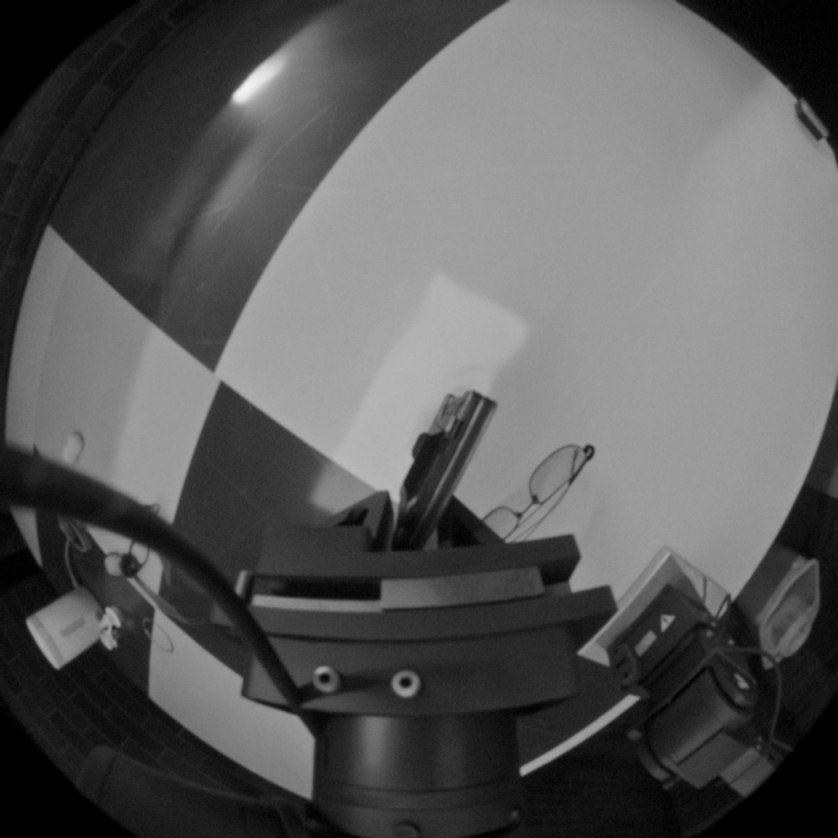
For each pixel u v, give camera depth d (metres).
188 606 0.365
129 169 0.306
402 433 0.295
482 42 0.229
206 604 0.357
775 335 0.228
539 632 0.069
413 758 0.050
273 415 0.309
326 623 0.073
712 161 0.211
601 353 0.264
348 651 0.070
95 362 0.343
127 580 0.385
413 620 0.073
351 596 0.091
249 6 0.241
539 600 0.073
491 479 0.289
